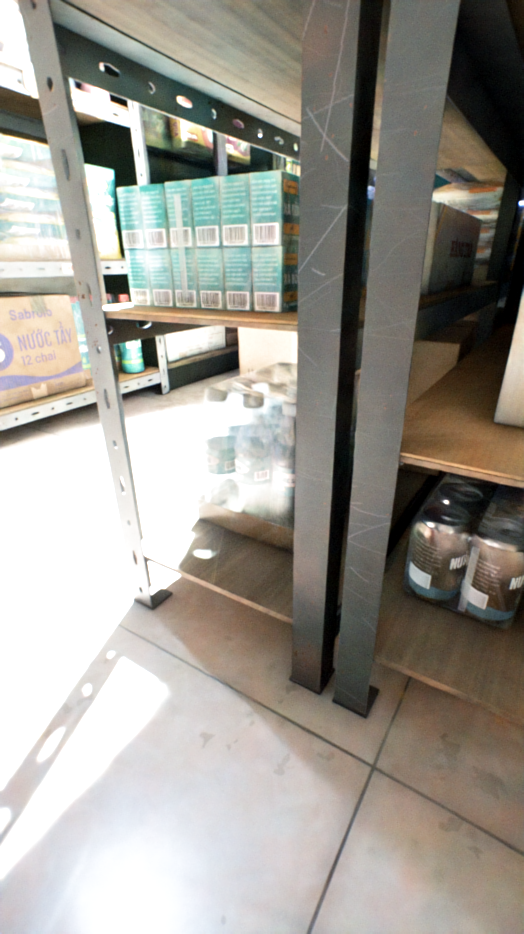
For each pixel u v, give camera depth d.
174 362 1.852
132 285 0.522
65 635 0.643
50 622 0.666
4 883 0.391
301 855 0.404
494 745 0.494
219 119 0.623
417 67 0.271
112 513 0.954
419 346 0.796
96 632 0.648
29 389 1.360
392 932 0.361
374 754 0.485
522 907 0.375
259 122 0.694
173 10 0.406
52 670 0.588
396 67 0.276
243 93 0.595
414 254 0.310
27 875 0.395
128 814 0.435
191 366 1.926
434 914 0.370
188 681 0.572
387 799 0.445
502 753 0.486
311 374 0.389
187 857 0.404
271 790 0.453
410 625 0.522
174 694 0.554
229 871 0.394
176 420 1.503
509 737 0.502
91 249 0.470
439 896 0.380
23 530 0.895
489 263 1.117
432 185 0.289
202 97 0.589
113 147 1.523
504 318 1.146
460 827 0.424
